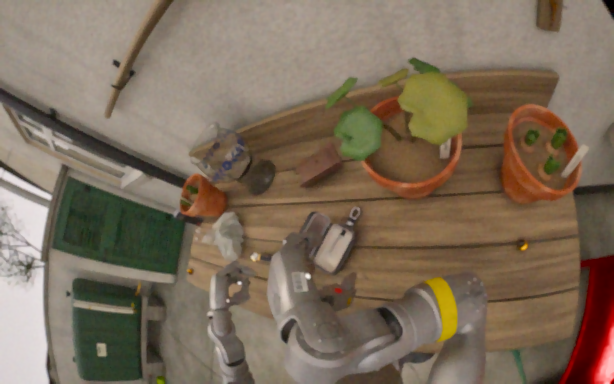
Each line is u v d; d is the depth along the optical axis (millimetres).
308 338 133
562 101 157
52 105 420
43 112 408
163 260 2296
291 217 563
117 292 1901
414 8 199
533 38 108
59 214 1205
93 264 1492
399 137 313
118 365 1482
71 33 186
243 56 366
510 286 218
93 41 243
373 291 384
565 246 146
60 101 414
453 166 232
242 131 611
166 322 2276
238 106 535
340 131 284
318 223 458
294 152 634
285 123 550
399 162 311
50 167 1417
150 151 867
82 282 1598
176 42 316
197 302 1982
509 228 251
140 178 1189
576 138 192
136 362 1720
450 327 133
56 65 252
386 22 244
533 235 210
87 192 1509
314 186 553
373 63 340
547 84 150
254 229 628
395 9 214
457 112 145
